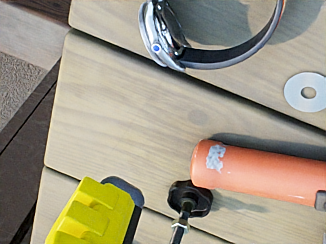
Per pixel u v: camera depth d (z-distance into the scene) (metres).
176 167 0.435
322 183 0.362
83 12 0.366
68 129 0.440
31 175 0.850
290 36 0.337
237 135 0.398
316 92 0.358
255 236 0.462
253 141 0.397
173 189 0.439
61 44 1.146
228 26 0.344
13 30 1.156
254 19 0.337
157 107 0.401
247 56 0.323
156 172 0.445
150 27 0.312
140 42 0.370
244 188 0.380
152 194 0.463
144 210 0.483
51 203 0.509
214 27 0.347
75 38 0.383
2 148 0.871
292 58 0.347
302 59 0.345
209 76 0.372
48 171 0.484
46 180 0.490
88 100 0.415
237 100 0.383
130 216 0.148
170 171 0.440
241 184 0.379
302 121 0.386
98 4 0.359
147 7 0.311
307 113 0.370
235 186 0.381
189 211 0.435
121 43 0.374
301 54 0.343
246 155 0.381
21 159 0.866
